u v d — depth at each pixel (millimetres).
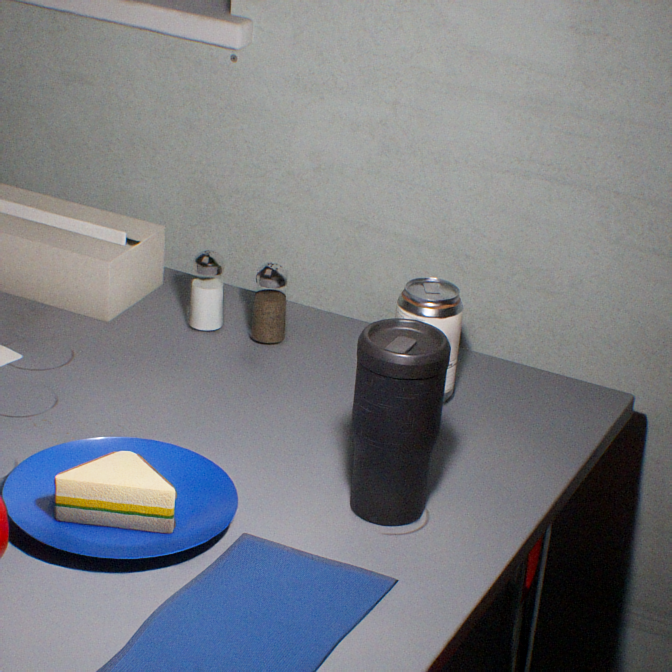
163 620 1572
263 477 1795
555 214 2029
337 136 2105
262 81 2119
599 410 1966
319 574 1651
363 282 2166
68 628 1557
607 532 2158
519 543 1725
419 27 2011
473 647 2304
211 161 2190
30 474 1739
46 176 2300
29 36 2230
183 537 1673
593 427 1932
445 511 1765
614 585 2182
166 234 2258
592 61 1943
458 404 1954
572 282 2052
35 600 1589
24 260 2077
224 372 1978
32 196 2172
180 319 2081
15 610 1574
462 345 2143
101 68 2204
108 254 2046
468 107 2023
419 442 1691
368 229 2135
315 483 1792
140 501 1671
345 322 2105
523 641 2089
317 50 2074
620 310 2041
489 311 2110
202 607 1593
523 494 1803
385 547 1702
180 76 2162
